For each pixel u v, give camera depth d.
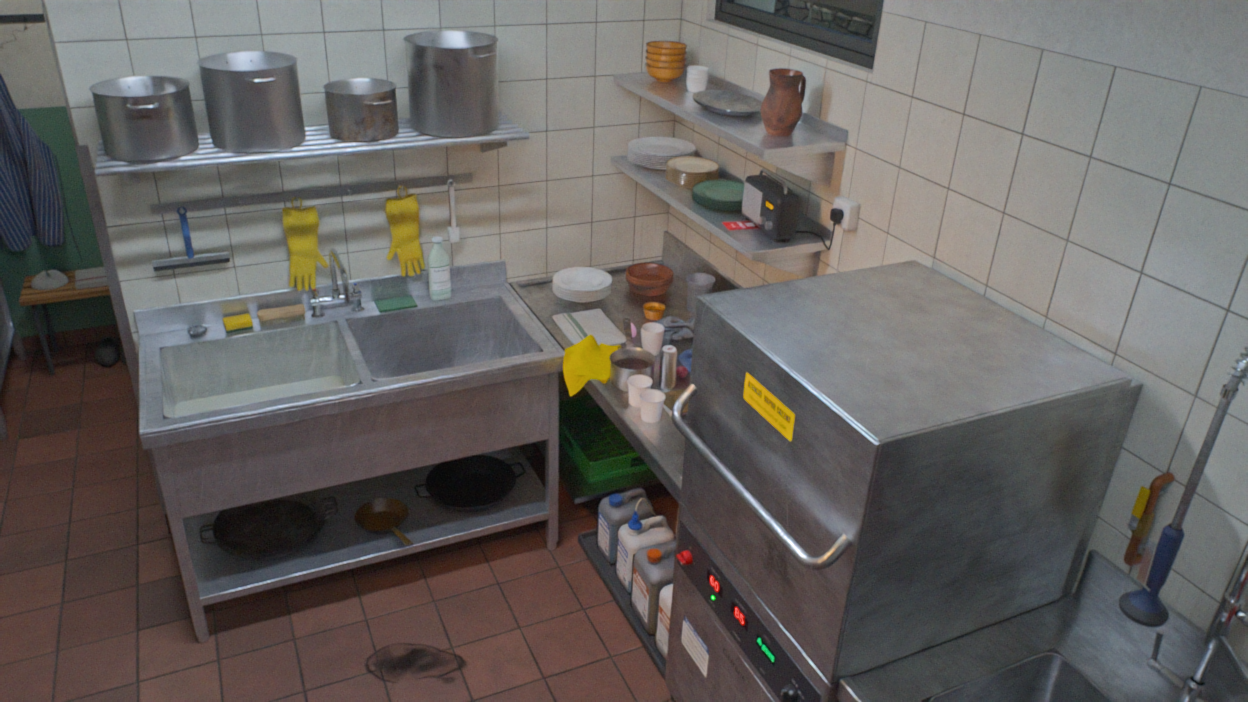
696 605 2.651
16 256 4.819
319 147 3.058
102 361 4.912
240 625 3.346
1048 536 2.179
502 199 3.734
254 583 3.254
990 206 2.413
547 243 3.907
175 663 3.183
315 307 3.522
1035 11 2.189
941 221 2.583
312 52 3.202
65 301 5.012
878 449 1.781
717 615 2.529
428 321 3.681
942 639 2.184
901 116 2.657
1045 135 2.220
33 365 4.933
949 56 2.455
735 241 3.022
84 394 4.690
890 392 1.948
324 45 3.208
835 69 2.889
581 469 3.851
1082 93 2.110
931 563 2.026
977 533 2.049
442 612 3.438
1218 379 1.929
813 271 3.163
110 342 5.129
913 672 2.109
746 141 2.864
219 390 3.445
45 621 3.333
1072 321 2.237
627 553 3.458
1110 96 2.048
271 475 3.093
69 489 4.008
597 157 3.827
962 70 2.422
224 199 3.287
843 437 1.869
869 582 1.961
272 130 2.937
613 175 3.895
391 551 3.429
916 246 2.688
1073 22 2.102
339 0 3.165
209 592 3.208
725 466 2.223
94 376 4.850
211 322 3.448
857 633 2.027
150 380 3.091
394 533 3.516
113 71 2.982
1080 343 2.226
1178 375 2.009
